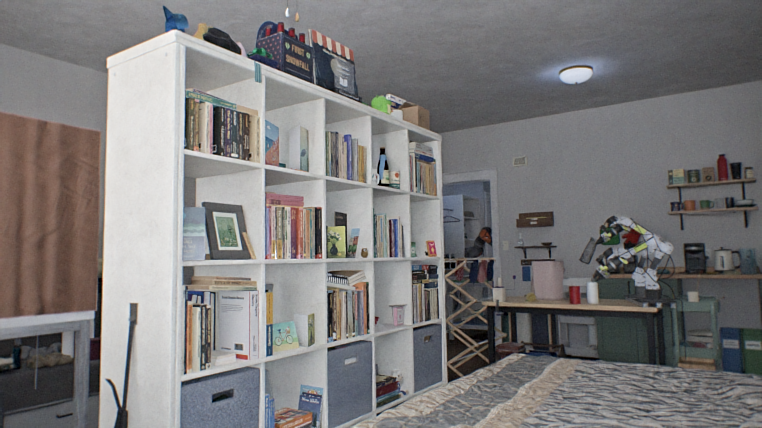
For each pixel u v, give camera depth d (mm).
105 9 3368
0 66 3847
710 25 3751
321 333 2184
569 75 4538
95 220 2236
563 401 1668
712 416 1458
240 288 1845
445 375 3016
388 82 4855
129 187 1758
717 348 3689
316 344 2169
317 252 2182
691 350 3596
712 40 4017
